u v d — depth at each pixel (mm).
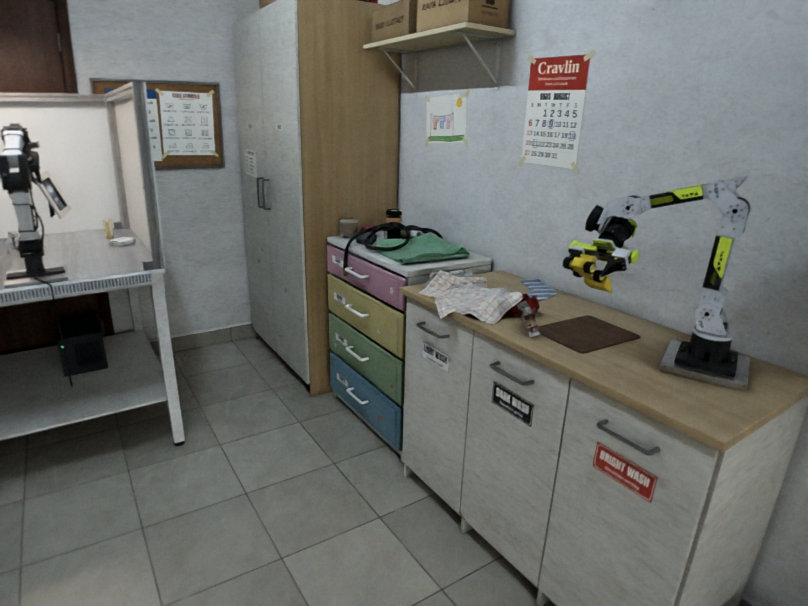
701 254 1498
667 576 1179
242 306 3567
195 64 2976
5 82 2513
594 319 1649
